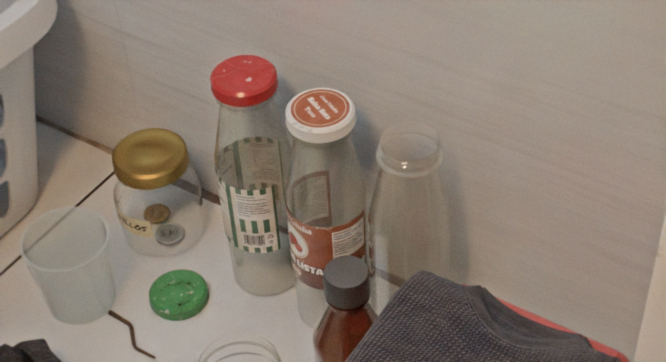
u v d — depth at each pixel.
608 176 0.759
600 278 0.823
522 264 0.861
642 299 0.812
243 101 0.819
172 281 0.959
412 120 0.832
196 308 0.941
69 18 0.997
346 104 0.802
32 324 0.947
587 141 0.751
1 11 0.968
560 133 0.760
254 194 0.873
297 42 0.851
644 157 0.732
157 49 0.953
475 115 0.794
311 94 0.812
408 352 0.687
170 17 0.917
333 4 0.805
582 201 0.787
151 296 0.947
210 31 0.900
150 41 0.952
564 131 0.757
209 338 0.928
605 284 0.824
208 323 0.939
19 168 0.990
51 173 1.074
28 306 0.961
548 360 0.695
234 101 0.820
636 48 0.685
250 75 0.831
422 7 0.760
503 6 0.722
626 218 0.773
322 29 0.827
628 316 0.831
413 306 0.720
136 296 0.963
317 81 0.865
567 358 0.697
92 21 0.981
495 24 0.734
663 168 0.729
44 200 1.049
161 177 0.937
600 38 0.695
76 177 1.069
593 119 0.737
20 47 0.884
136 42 0.964
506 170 0.810
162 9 0.917
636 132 0.724
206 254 0.993
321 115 0.795
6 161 0.974
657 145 0.721
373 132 0.865
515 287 0.882
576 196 0.787
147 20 0.937
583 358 0.699
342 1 0.799
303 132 0.788
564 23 0.703
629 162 0.742
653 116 0.709
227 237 0.929
